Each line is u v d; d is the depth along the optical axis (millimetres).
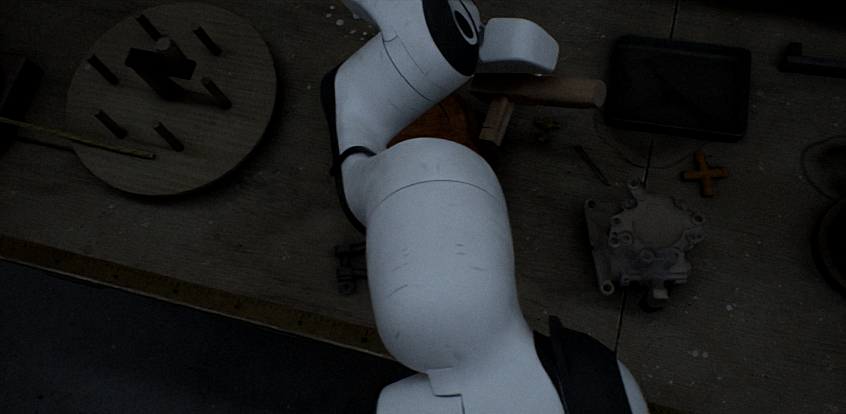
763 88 1065
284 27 1164
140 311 1956
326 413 1831
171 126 1062
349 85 696
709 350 951
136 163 1046
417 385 469
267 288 1025
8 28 1204
